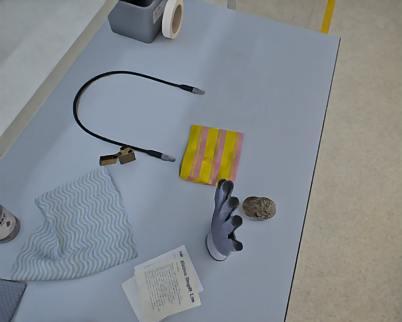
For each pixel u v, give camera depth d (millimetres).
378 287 1450
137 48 1007
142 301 662
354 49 2178
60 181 783
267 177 811
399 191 1683
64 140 838
